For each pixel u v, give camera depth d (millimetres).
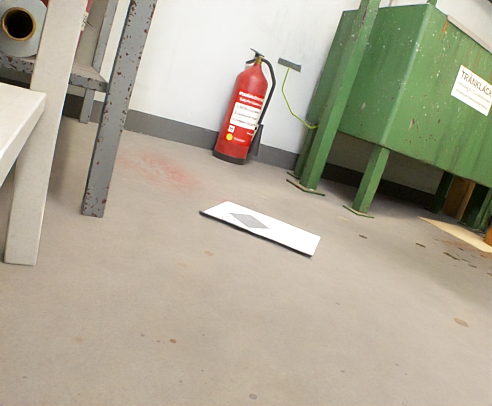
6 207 612
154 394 350
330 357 509
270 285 671
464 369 581
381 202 2173
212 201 1065
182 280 587
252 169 1805
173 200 960
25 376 314
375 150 1547
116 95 642
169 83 1764
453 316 797
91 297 464
